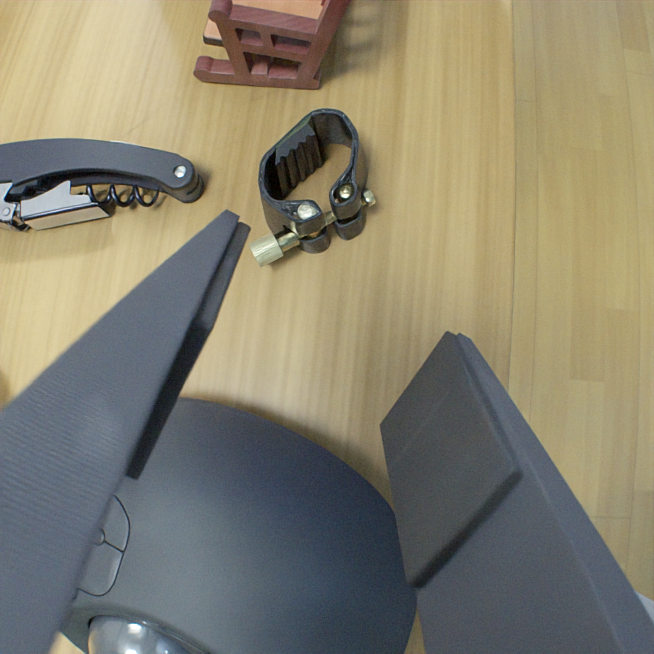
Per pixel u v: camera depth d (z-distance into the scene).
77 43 0.220
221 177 0.203
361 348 0.188
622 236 0.948
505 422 0.062
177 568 0.129
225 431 0.159
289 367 0.188
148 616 0.127
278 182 0.196
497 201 0.196
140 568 0.130
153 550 0.131
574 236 0.952
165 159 0.189
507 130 0.201
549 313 0.929
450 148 0.201
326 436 0.183
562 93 1.008
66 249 0.201
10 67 0.220
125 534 0.134
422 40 0.210
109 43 0.219
